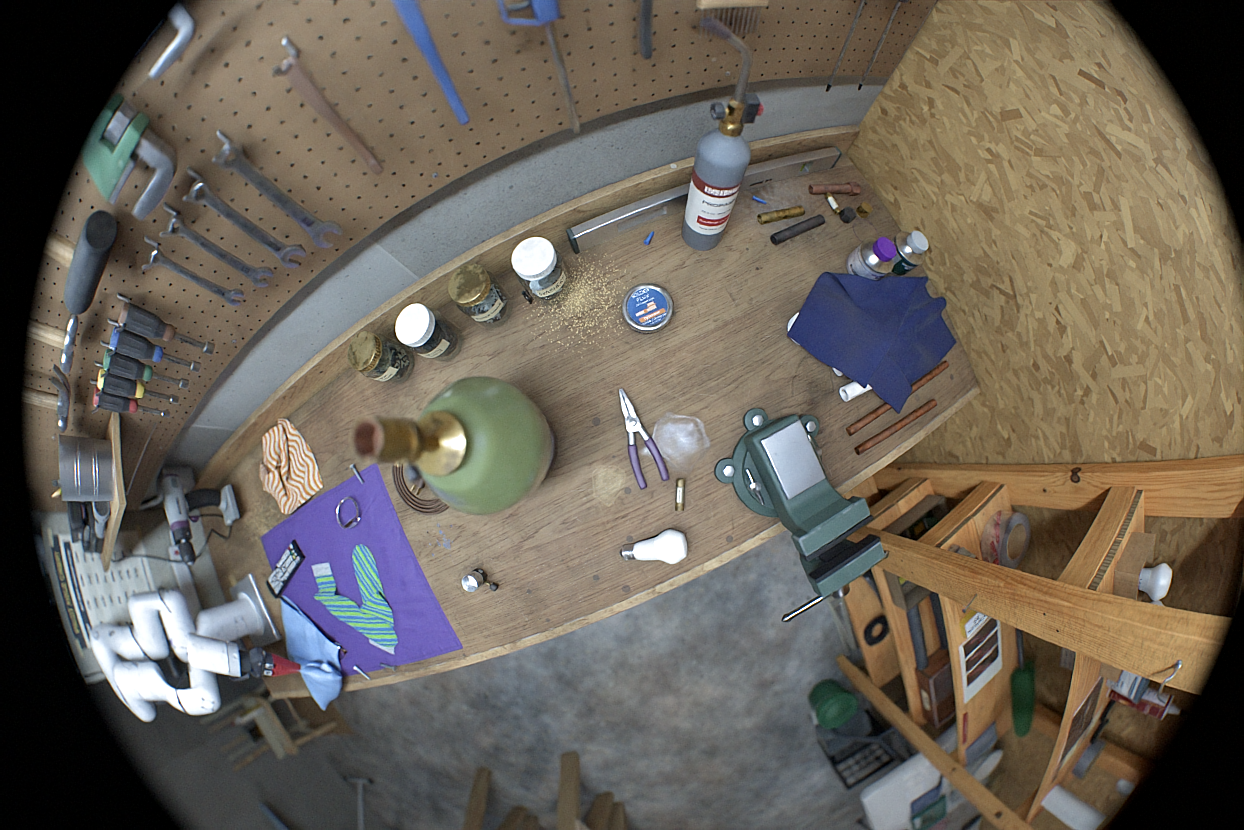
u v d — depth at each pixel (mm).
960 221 517
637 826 1312
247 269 252
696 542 605
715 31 230
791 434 524
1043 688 479
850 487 615
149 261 119
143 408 212
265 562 583
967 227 507
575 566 600
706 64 352
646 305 607
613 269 647
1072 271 316
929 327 643
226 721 667
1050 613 254
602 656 1431
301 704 1326
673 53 321
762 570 1472
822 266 653
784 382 631
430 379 627
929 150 486
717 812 1326
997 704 536
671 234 655
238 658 340
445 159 344
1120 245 195
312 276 368
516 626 588
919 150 509
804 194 669
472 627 586
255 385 482
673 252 651
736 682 1421
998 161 356
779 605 1457
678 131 505
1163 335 157
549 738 1380
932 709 743
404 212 408
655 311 606
